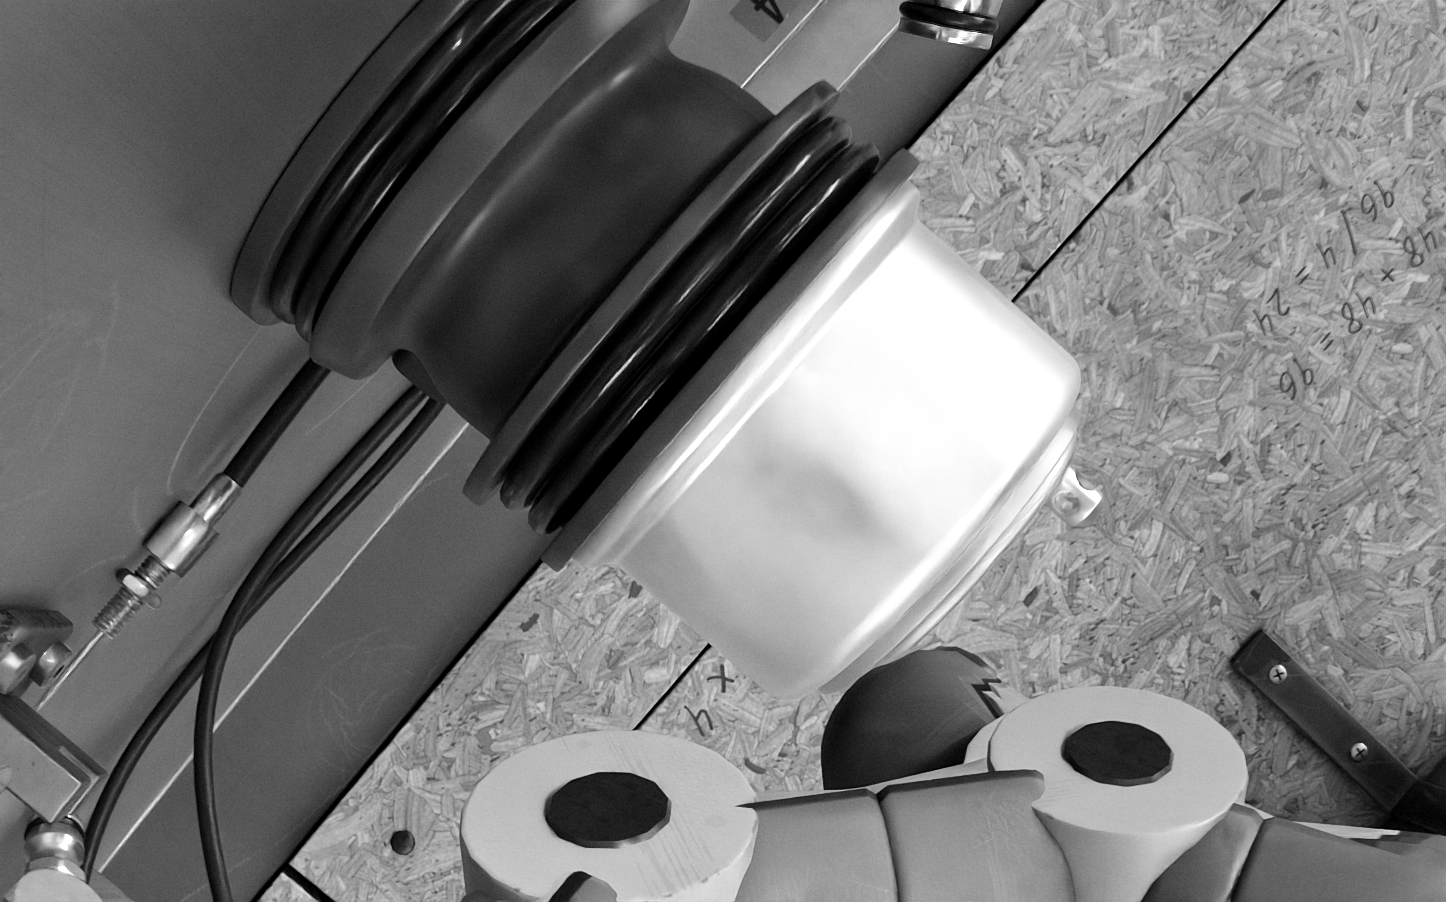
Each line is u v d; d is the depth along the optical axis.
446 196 0.285
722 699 0.836
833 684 0.330
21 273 0.222
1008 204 0.802
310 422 0.483
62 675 0.408
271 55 0.239
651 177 0.293
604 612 0.828
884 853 0.157
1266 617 0.837
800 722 0.839
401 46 0.277
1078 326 0.812
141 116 0.216
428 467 0.825
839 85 0.477
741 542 0.307
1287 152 0.801
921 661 0.229
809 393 0.296
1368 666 0.843
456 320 0.306
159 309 0.287
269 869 0.858
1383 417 0.823
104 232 0.237
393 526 0.833
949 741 0.219
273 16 0.228
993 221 0.803
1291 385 0.818
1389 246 0.809
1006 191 0.801
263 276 0.303
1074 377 0.315
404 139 0.284
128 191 0.233
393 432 0.639
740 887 0.156
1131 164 0.800
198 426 0.373
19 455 0.279
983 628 0.834
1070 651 0.837
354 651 0.842
